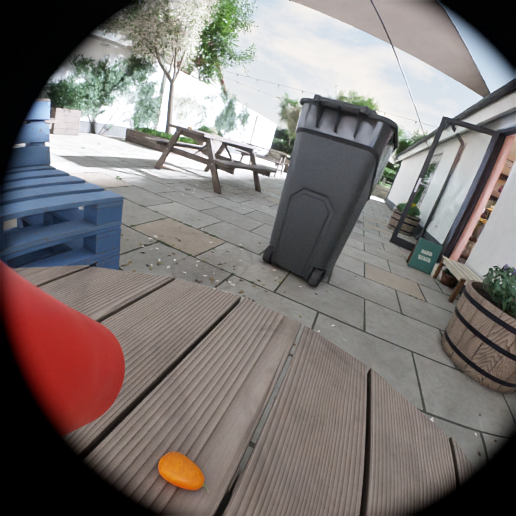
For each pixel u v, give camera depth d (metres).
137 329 0.314
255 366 0.322
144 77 6.459
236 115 11.668
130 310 0.340
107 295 0.350
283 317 0.437
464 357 1.378
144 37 5.168
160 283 0.419
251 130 13.904
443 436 0.291
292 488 0.201
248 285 1.583
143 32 4.907
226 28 8.959
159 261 1.522
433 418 1.007
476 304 1.356
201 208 2.745
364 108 1.326
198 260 1.683
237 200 3.593
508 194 2.453
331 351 0.393
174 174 3.962
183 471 0.172
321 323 1.445
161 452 0.196
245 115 12.385
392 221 5.434
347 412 0.295
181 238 1.910
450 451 0.270
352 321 1.563
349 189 1.569
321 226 1.688
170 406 0.239
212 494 0.178
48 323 0.055
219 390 0.274
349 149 1.525
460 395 1.185
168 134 6.403
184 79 7.964
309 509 0.186
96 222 1.038
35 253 1.147
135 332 0.309
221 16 8.112
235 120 11.924
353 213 1.692
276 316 0.433
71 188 1.020
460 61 2.302
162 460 0.176
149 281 0.413
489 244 2.537
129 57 5.694
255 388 0.291
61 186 1.006
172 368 0.293
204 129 9.425
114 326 0.305
